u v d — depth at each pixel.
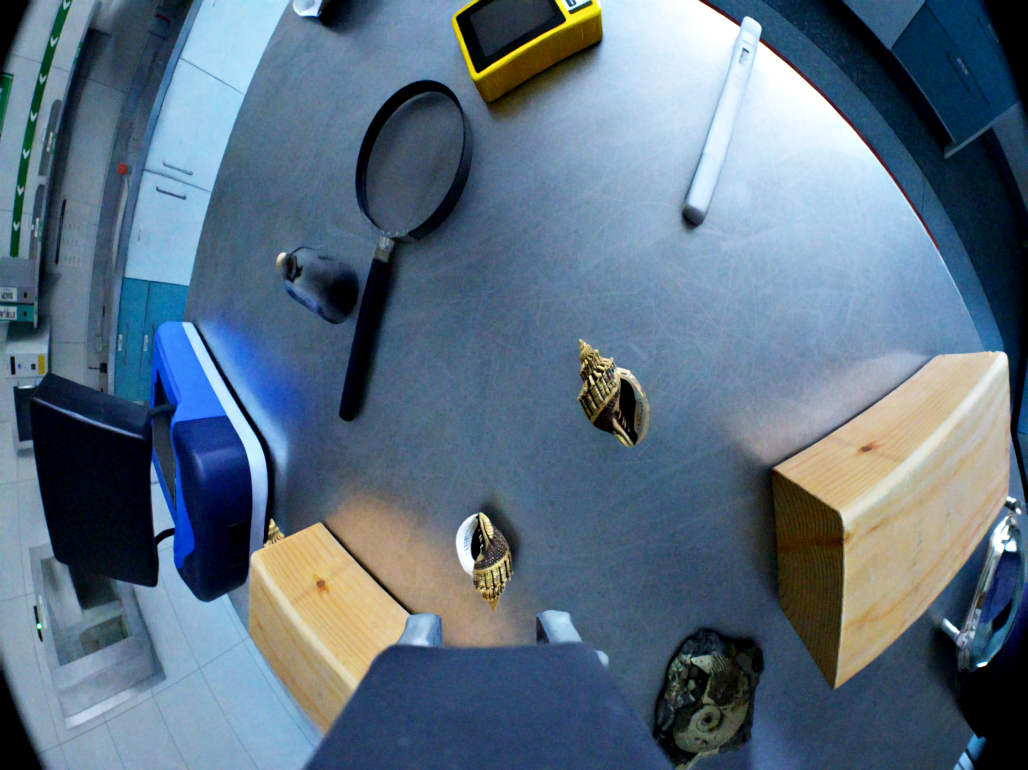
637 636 0.205
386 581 0.268
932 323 0.121
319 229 0.287
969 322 0.097
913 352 0.131
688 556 0.196
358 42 0.278
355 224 0.272
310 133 0.296
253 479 0.292
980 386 0.054
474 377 0.239
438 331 0.247
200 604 1.112
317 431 0.289
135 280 0.890
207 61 0.814
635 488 0.207
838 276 0.158
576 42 0.202
